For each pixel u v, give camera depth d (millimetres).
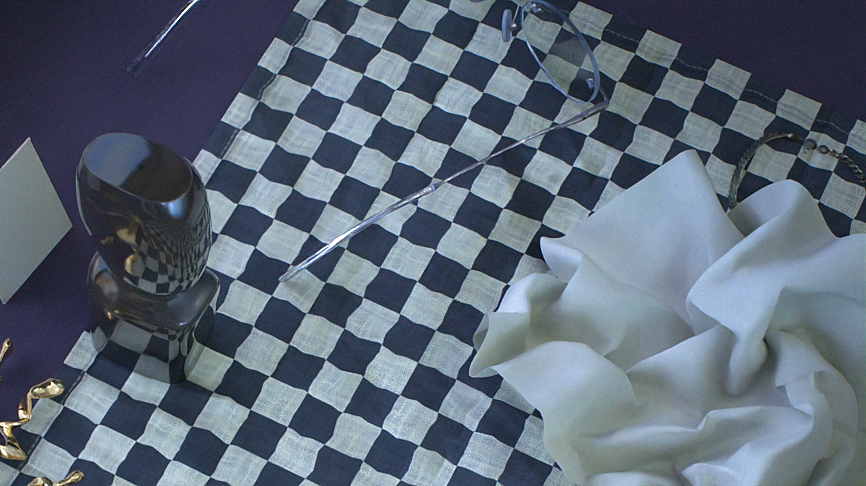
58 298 746
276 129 776
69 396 727
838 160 769
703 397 715
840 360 707
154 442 719
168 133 777
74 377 731
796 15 801
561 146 772
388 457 716
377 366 732
